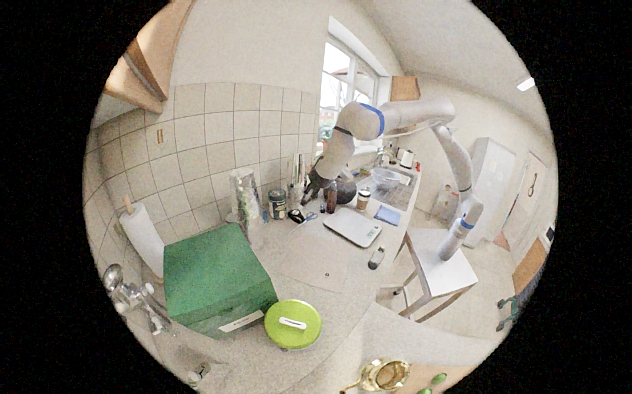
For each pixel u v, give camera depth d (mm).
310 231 569
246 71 384
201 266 173
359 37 718
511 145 858
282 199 571
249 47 334
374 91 1543
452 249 436
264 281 186
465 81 1113
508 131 838
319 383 100
